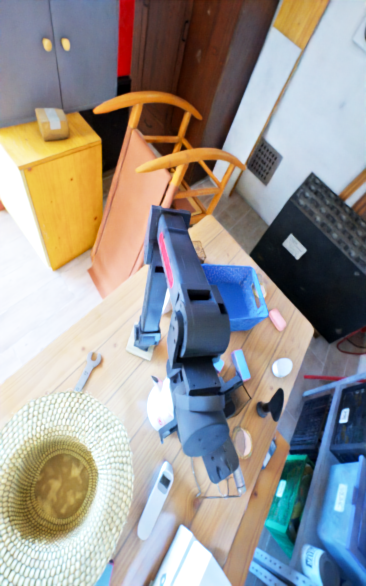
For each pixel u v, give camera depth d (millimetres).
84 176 1322
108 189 2116
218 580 414
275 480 1057
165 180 1107
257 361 898
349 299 1751
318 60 1773
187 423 256
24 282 1511
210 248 1091
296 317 1069
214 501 650
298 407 1740
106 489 518
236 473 513
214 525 626
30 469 550
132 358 753
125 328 790
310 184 1978
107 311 796
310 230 1727
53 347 694
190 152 1017
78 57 1146
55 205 1284
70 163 1200
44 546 465
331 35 1670
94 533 480
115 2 1129
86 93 1282
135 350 756
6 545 436
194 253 363
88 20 1086
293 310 1083
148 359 757
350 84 1711
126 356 750
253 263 1140
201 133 2089
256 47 1904
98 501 511
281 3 1777
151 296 553
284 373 881
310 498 1138
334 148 1939
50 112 1102
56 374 666
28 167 1044
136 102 1099
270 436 783
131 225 1340
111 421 576
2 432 506
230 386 389
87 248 1751
